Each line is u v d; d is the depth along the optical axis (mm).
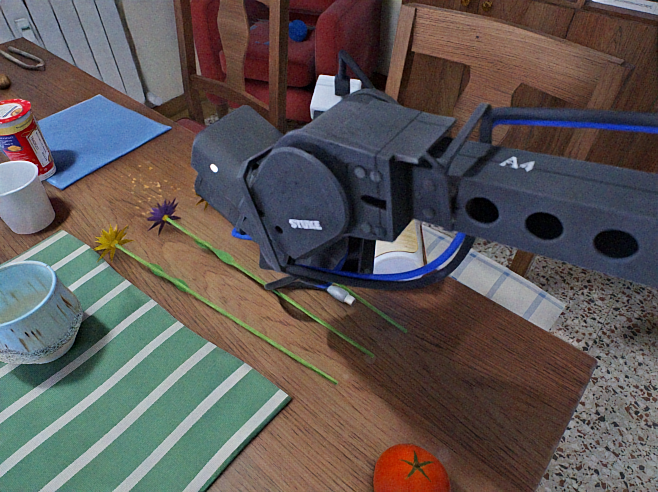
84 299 547
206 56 1927
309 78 1846
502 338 510
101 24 1772
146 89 2155
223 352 496
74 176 720
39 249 607
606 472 1119
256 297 552
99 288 558
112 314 533
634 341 1378
